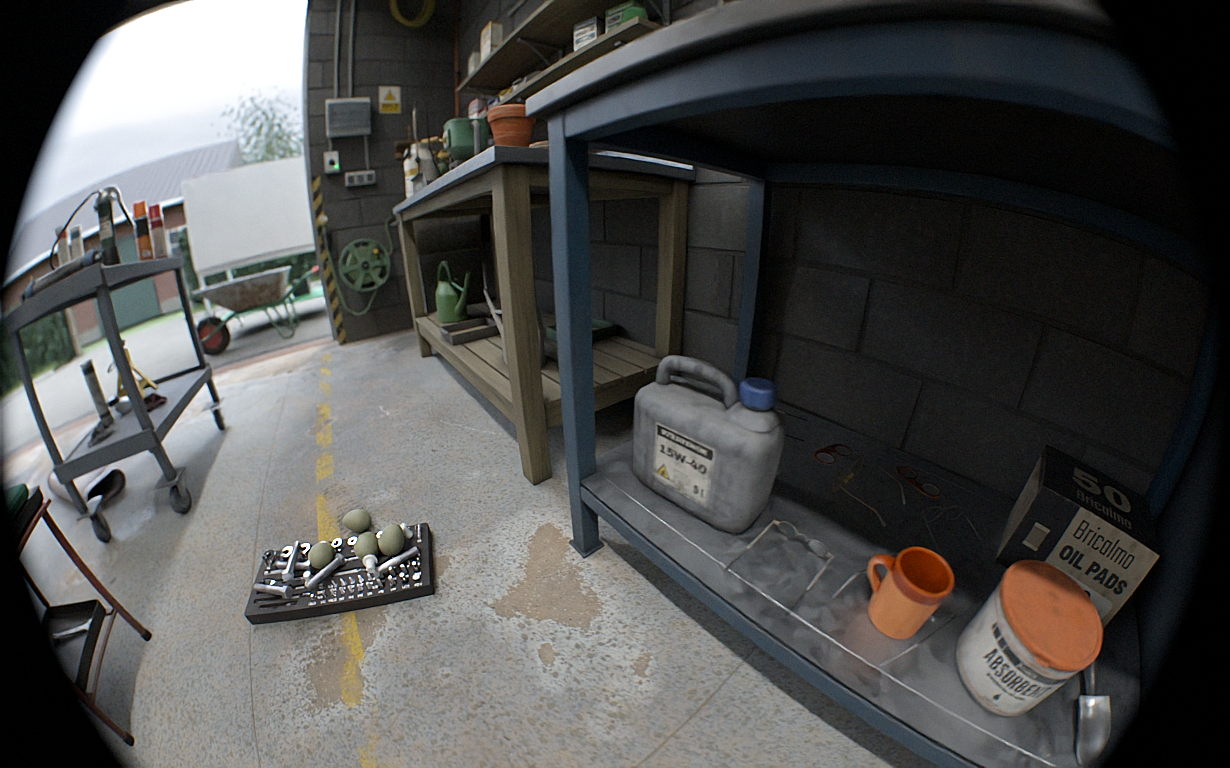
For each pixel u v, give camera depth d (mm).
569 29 1099
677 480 611
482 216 2325
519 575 739
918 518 550
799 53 210
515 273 784
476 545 811
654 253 1250
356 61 1669
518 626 626
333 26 1454
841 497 628
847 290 786
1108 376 350
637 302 1389
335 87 1652
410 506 917
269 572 612
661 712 478
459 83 2148
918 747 241
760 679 514
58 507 483
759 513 588
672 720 464
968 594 385
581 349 607
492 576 732
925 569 377
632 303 1412
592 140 489
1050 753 128
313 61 1493
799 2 173
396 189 2214
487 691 502
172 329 3958
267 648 474
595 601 685
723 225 1006
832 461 734
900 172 559
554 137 475
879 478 667
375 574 638
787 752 391
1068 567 298
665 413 587
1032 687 183
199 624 456
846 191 712
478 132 1127
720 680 522
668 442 601
